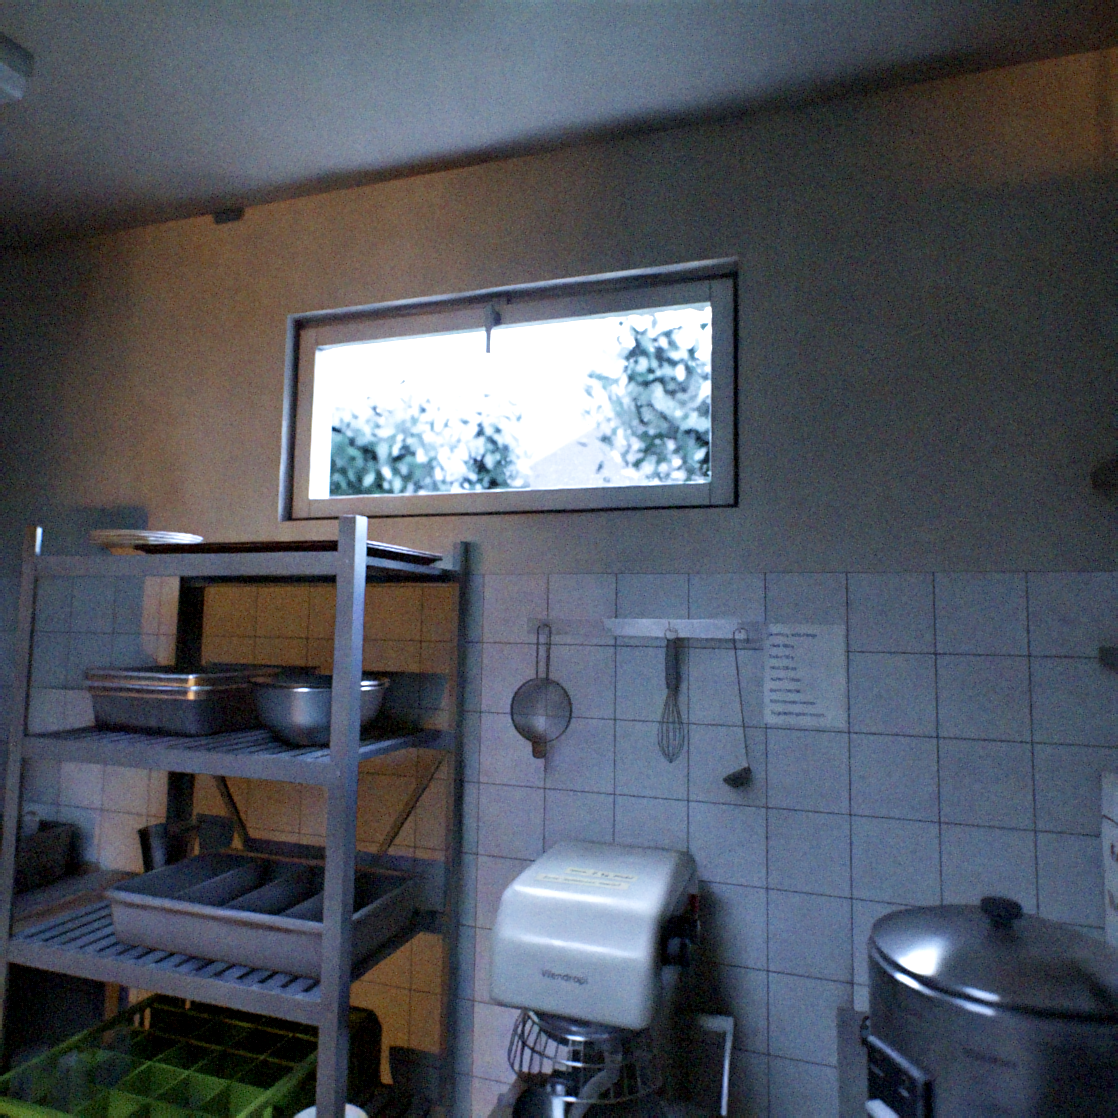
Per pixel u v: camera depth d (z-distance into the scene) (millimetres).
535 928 1161
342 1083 1281
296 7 1379
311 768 1328
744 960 1509
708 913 1538
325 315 1984
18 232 2205
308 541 1408
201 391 2050
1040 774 1381
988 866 1394
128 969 1413
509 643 1718
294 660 1889
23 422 2245
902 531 1486
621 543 1657
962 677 1433
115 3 1376
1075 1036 876
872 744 1471
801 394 1566
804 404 1562
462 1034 1676
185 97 1622
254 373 2000
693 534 1610
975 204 1494
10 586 2207
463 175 1855
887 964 1025
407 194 1900
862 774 1472
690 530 1613
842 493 1525
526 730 1655
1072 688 1377
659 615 1618
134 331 2141
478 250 1825
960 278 1491
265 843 1871
